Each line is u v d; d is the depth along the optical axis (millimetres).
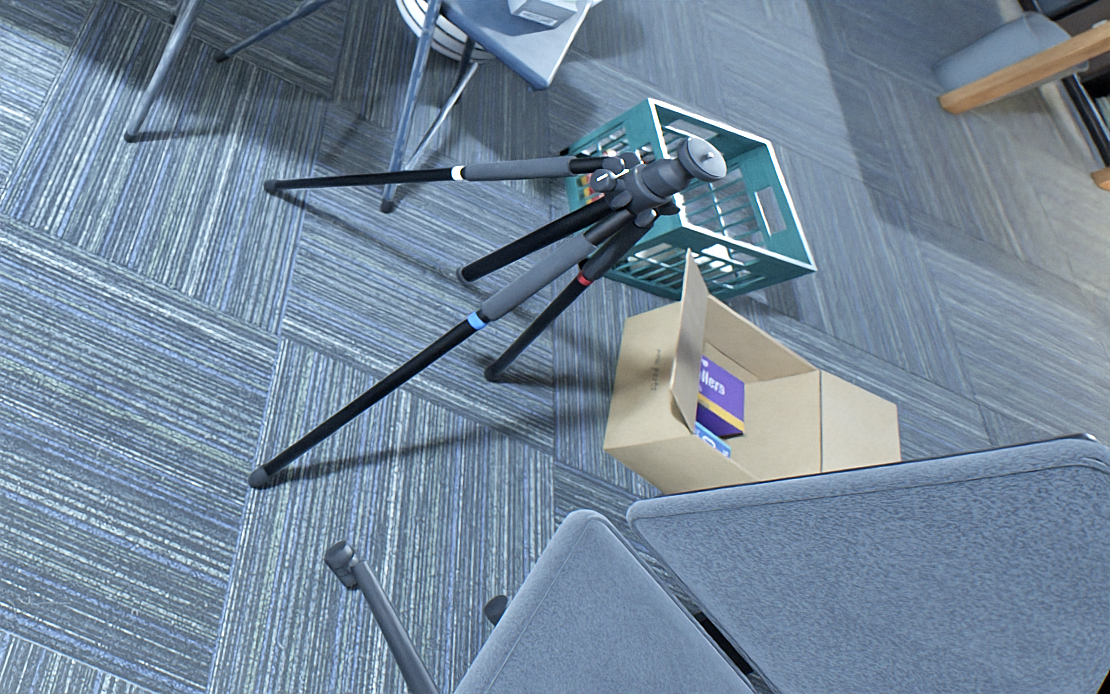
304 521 1256
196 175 1547
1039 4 3046
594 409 1528
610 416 1522
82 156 1495
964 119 2516
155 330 1354
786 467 1417
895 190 2203
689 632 858
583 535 895
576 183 1789
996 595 639
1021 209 2336
